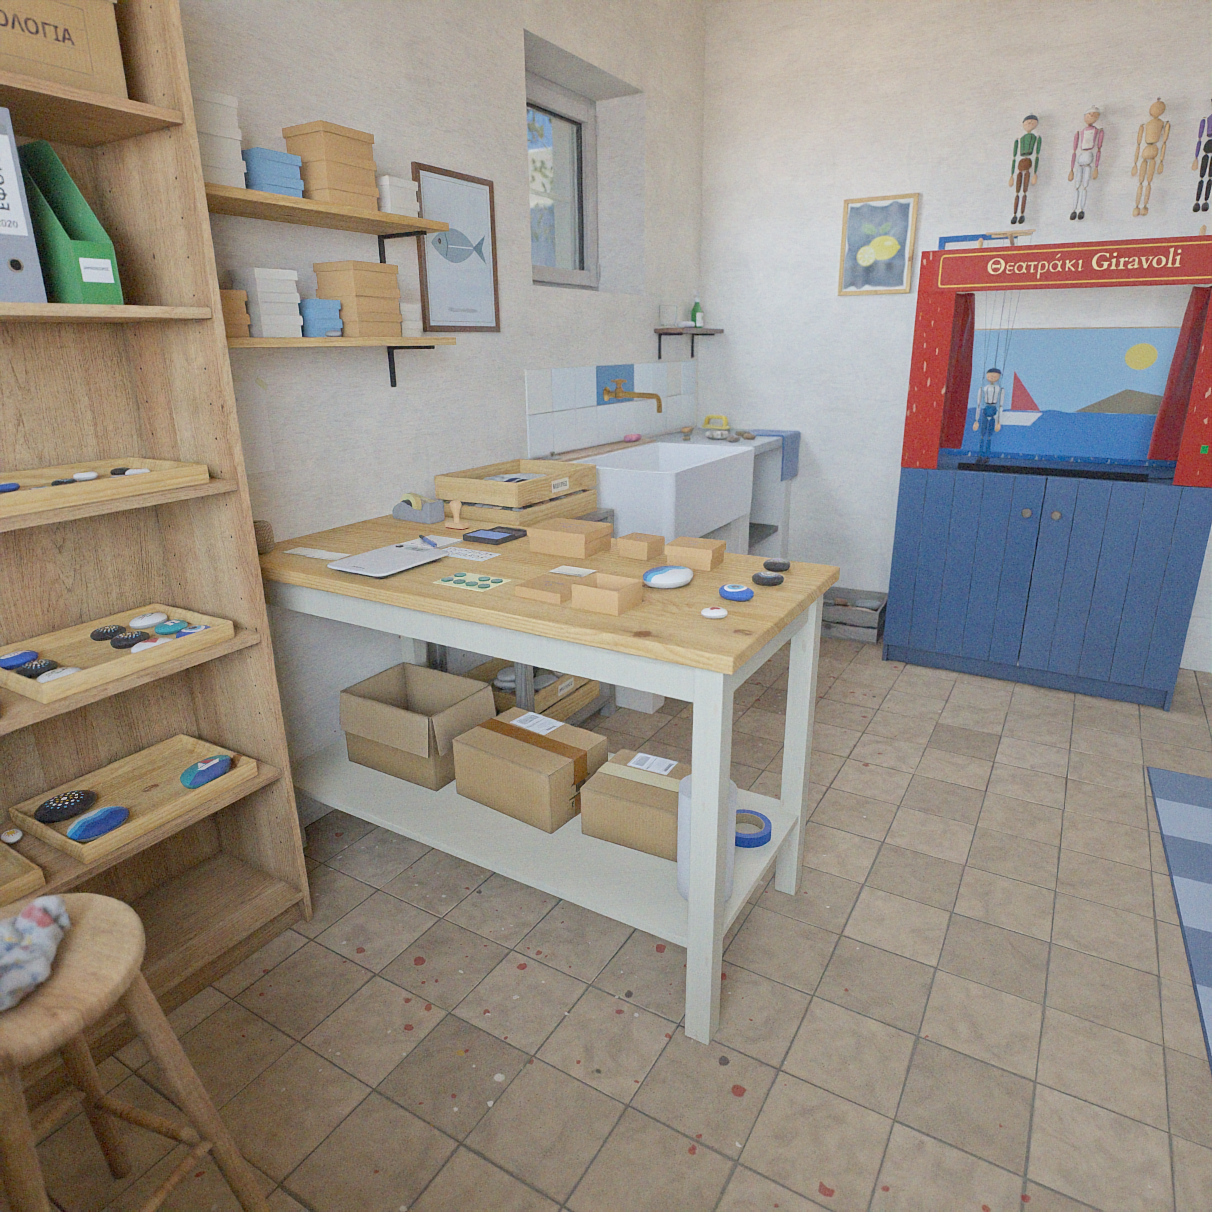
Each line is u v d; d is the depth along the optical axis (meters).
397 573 1.680
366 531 2.087
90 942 0.961
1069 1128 1.329
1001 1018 1.553
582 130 3.195
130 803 1.579
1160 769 2.430
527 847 1.738
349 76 1.962
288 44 1.810
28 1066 1.364
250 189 1.577
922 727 2.734
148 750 1.737
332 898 1.920
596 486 2.725
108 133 1.382
